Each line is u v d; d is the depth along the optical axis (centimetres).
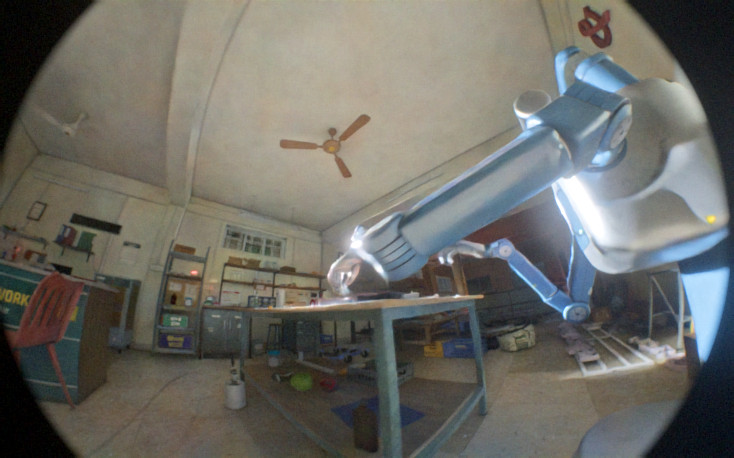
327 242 508.4
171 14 67.9
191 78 110.4
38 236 103.0
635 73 42.6
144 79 110.4
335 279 84.6
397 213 35.2
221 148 229.2
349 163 288.1
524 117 43.4
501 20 94.3
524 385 97.8
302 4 92.1
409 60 145.7
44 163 111.1
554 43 95.5
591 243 28.4
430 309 70.0
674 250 12.7
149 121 157.7
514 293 463.6
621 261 21.4
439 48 131.4
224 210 357.3
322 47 131.2
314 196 365.5
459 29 111.0
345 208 415.4
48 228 117.2
